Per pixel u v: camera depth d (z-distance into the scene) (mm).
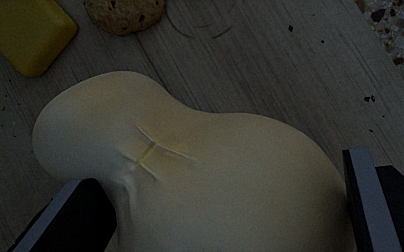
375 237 66
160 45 306
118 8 284
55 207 93
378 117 268
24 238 85
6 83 339
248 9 290
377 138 268
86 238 98
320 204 91
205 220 82
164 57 305
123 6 283
